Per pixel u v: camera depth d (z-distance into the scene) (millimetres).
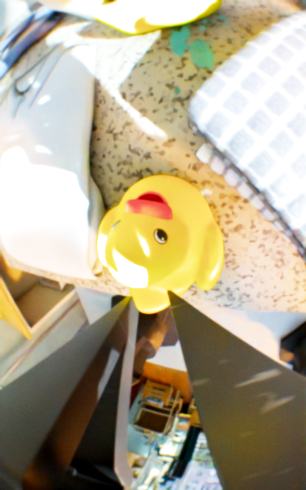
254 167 63
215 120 59
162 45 88
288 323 333
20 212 193
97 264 180
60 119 124
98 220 155
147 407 2041
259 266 140
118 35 88
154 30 81
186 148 121
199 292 169
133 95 113
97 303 497
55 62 102
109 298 467
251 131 57
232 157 67
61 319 926
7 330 646
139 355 363
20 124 141
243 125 57
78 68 100
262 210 103
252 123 55
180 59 92
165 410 1982
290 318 327
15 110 136
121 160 138
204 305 174
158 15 50
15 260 274
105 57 101
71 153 136
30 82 120
